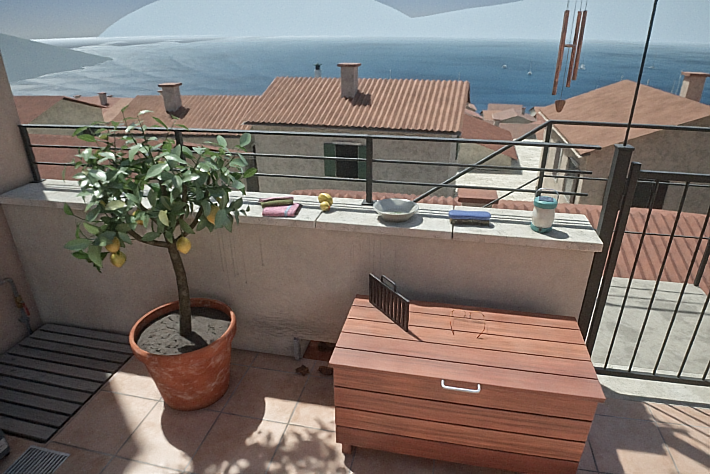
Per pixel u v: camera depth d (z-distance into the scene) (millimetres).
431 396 1599
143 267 2359
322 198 2108
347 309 2200
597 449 1841
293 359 2378
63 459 1832
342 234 2037
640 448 1839
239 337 2421
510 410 1562
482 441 1638
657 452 1818
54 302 2617
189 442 1889
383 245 2018
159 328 2076
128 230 1587
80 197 2308
